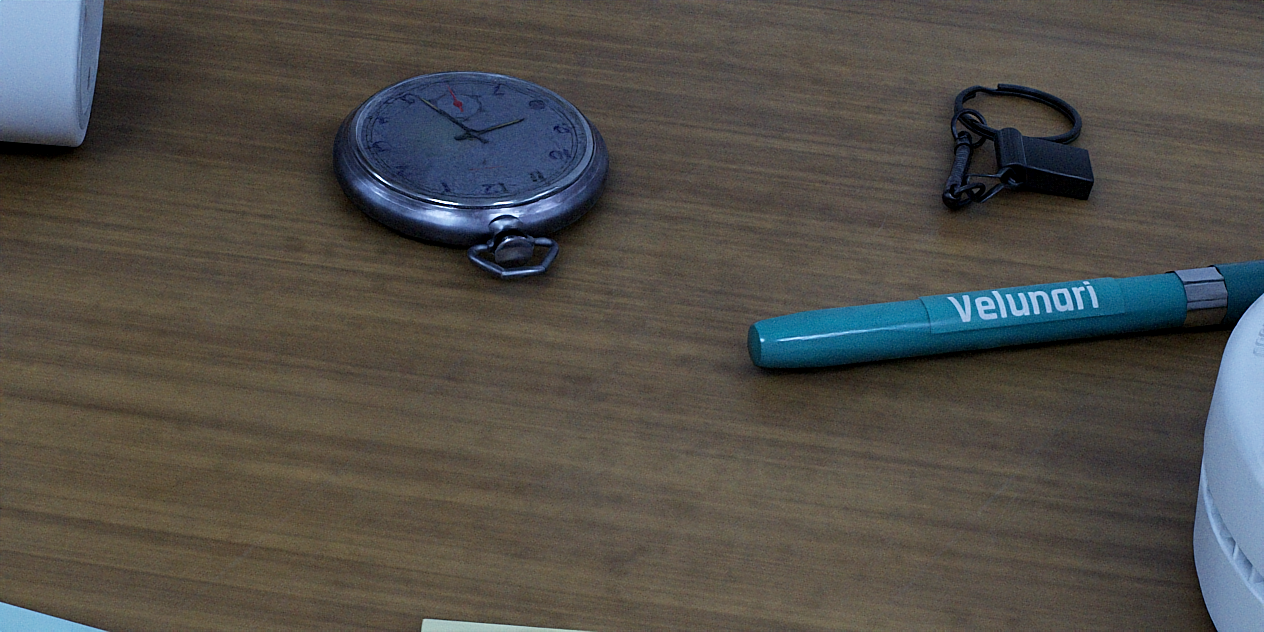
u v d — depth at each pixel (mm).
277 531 401
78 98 468
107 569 390
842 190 495
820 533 410
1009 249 483
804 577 401
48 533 396
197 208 474
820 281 469
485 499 411
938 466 426
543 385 437
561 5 549
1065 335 454
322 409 427
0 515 399
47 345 436
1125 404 445
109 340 438
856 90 528
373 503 408
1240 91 540
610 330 452
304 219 474
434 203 465
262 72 516
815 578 401
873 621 393
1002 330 449
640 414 432
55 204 472
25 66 459
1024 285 473
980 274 475
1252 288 461
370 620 385
